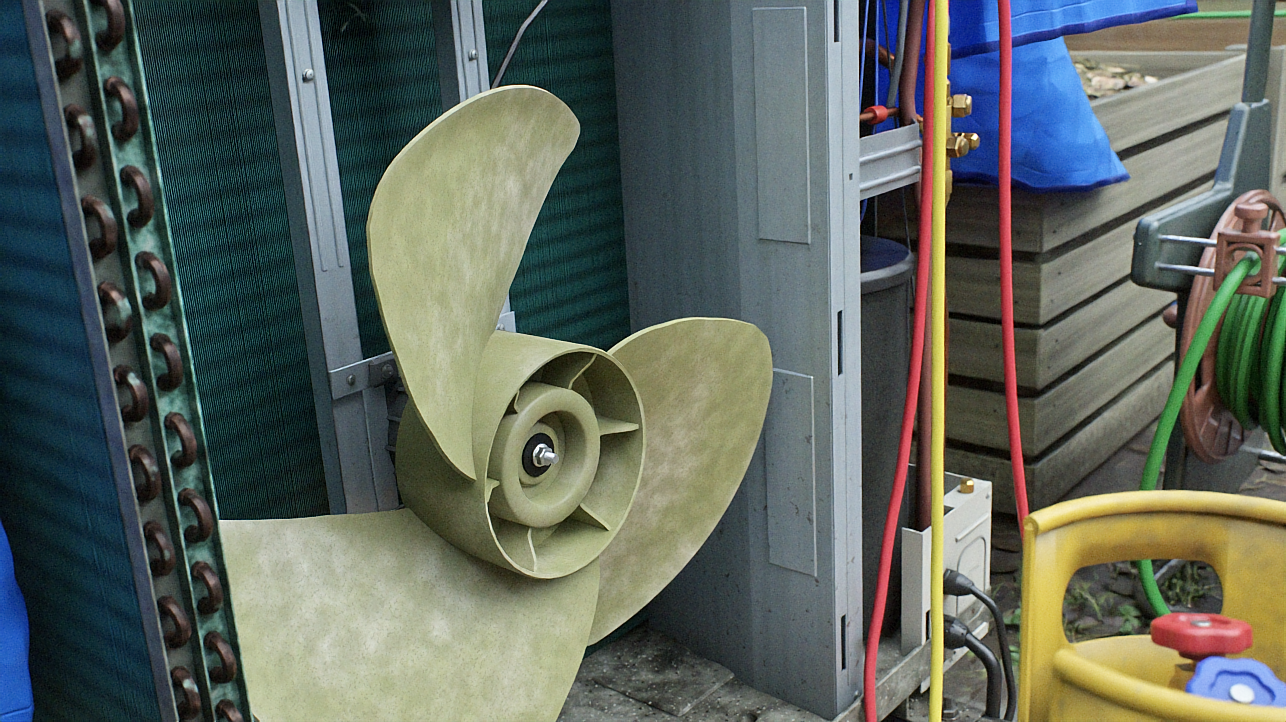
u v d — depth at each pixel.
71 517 0.685
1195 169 2.287
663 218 1.244
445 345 0.855
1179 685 0.568
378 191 0.776
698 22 1.137
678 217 1.224
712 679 1.312
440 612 0.929
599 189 1.267
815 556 1.195
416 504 0.936
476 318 0.911
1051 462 1.966
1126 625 1.649
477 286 0.906
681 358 1.045
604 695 1.302
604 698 1.297
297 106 0.893
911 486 1.464
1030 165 1.704
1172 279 1.577
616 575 1.152
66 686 0.755
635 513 1.124
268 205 0.982
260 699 0.833
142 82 0.604
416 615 0.918
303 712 0.853
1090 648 0.643
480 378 0.909
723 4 1.105
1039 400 1.894
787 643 1.250
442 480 0.904
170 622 0.668
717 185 1.167
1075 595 1.729
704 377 1.081
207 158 0.935
